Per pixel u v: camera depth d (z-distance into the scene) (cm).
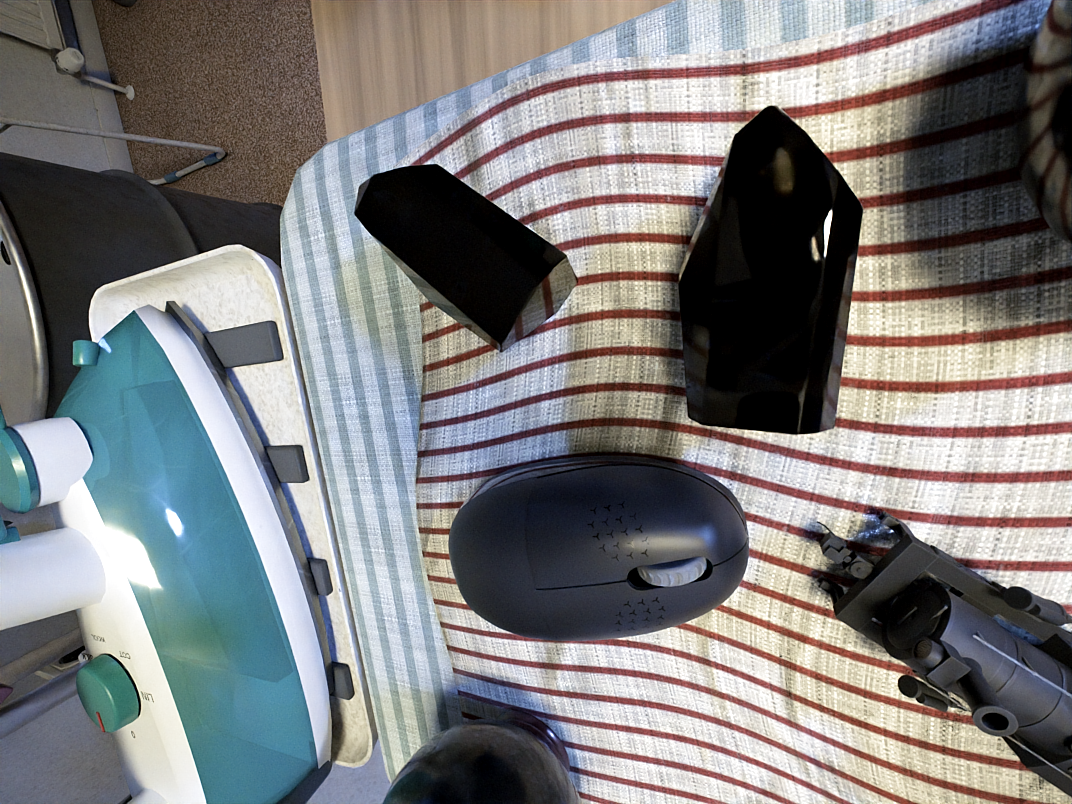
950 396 12.2
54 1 142.5
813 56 11.9
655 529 13.0
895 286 12.2
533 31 30.2
